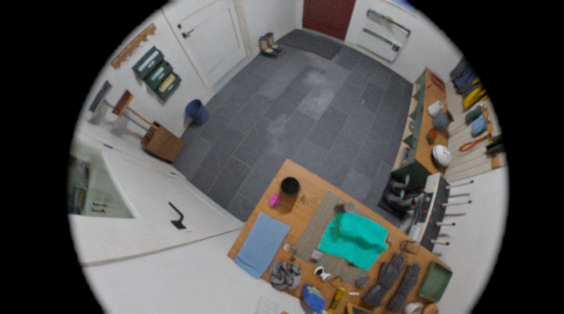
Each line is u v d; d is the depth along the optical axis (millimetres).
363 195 1617
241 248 672
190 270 407
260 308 429
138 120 1051
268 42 1814
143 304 176
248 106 1801
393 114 1793
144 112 1070
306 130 1738
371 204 1601
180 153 1713
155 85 965
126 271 208
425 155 1171
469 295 344
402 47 1442
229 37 1428
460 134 984
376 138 1726
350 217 674
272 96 1823
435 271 629
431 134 1111
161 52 770
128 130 991
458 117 1040
